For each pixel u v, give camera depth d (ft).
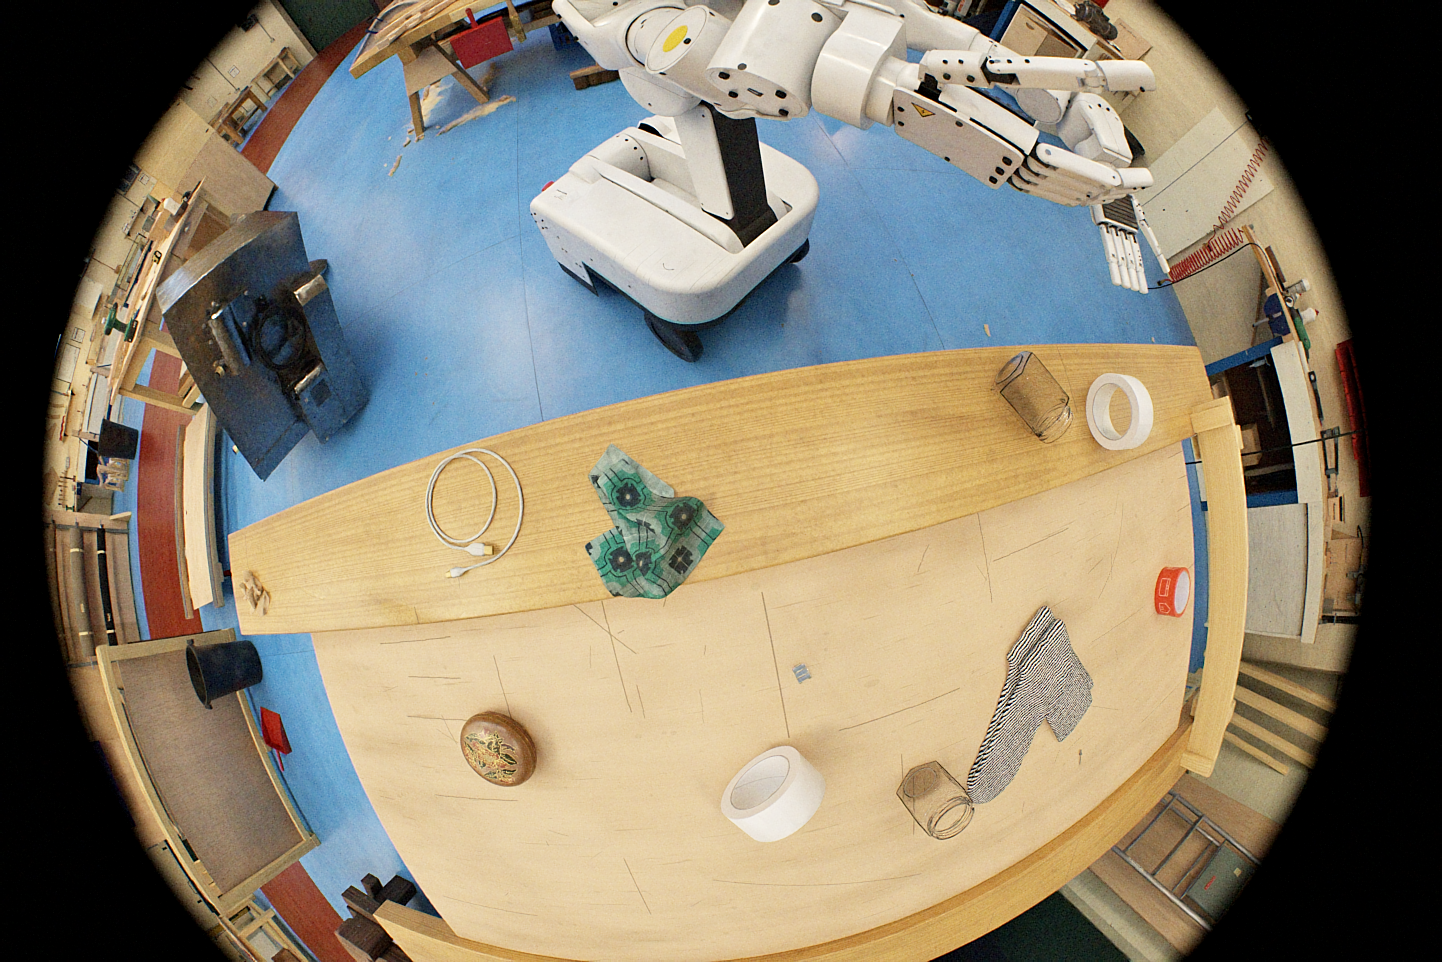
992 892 1.211
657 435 1.415
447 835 1.369
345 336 3.757
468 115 4.077
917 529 1.389
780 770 1.352
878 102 0.509
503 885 1.344
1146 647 1.410
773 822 1.064
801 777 1.149
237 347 1.744
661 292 2.517
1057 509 1.483
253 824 2.044
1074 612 1.443
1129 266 0.941
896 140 3.935
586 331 3.697
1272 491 1.807
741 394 1.425
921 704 1.427
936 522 1.387
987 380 1.429
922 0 0.764
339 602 1.370
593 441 1.415
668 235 2.461
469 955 1.173
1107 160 0.755
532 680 1.446
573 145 3.929
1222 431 1.156
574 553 1.386
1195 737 1.154
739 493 1.399
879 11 0.357
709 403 1.423
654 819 1.394
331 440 3.649
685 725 1.431
